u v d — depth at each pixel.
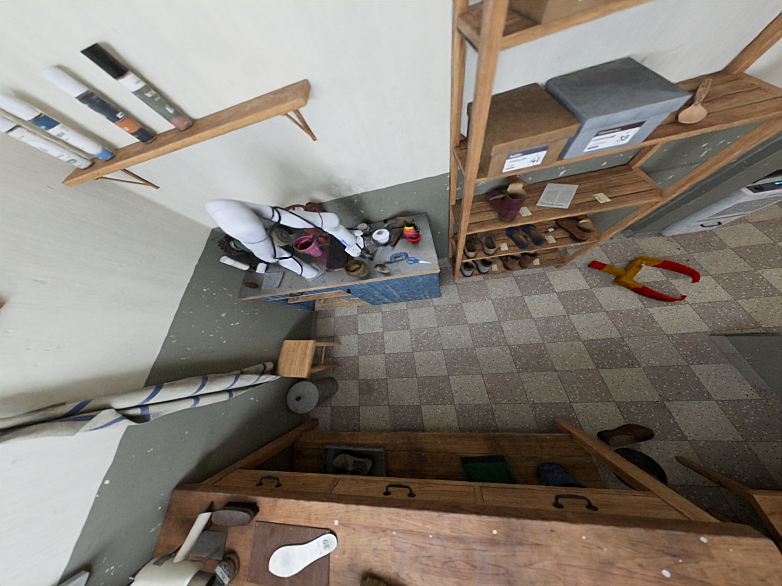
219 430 0.967
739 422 1.039
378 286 1.195
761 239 1.364
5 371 0.533
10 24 0.428
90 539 0.596
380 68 0.539
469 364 1.443
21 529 0.511
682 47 0.544
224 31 0.458
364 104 0.616
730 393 1.090
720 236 1.429
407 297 1.541
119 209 0.804
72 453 0.598
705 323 1.242
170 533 0.706
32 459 0.542
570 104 0.518
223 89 0.557
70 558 0.562
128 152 0.634
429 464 1.111
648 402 1.148
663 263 1.376
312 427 1.435
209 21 0.443
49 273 0.626
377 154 0.781
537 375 1.323
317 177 0.864
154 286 0.854
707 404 1.092
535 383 1.307
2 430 0.488
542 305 1.502
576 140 0.529
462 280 1.738
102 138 0.653
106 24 0.437
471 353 1.472
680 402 1.119
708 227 1.409
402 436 1.196
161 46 0.473
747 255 1.343
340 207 1.060
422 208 1.118
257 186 0.886
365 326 1.761
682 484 0.995
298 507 0.654
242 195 0.929
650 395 1.159
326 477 0.817
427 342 1.579
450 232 1.312
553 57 0.544
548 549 0.501
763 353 1.021
